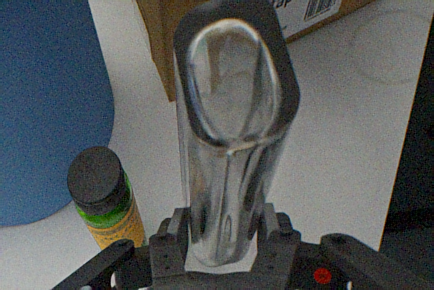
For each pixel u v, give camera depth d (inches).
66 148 9.95
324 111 10.22
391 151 9.50
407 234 40.50
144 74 12.16
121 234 8.30
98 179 7.13
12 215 11.40
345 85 10.23
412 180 41.64
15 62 7.32
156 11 9.23
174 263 5.29
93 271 5.98
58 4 7.58
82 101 9.57
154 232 10.75
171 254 5.54
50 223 11.79
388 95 9.85
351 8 10.47
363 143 9.73
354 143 9.80
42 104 8.45
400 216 38.18
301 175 9.98
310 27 10.62
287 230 5.88
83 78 9.28
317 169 9.90
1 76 7.32
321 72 10.51
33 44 7.40
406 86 9.78
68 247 11.41
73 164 7.37
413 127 42.95
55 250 11.51
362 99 10.01
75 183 7.25
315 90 10.44
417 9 10.19
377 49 10.23
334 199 9.60
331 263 5.46
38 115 8.57
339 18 10.75
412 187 41.47
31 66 7.65
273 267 4.76
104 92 10.77
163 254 5.59
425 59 44.40
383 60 10.11
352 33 10.54
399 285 4.31
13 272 11.73
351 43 10.47
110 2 13.31
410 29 10.11
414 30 10.07
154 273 5.14
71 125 9.60
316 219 9.60
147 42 11.77
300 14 10.06
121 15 13.03
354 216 9.37
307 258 5.65
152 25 10.35
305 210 9.73
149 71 12.14
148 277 6.73
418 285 4.25
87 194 7.12
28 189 10.33
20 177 9.80
